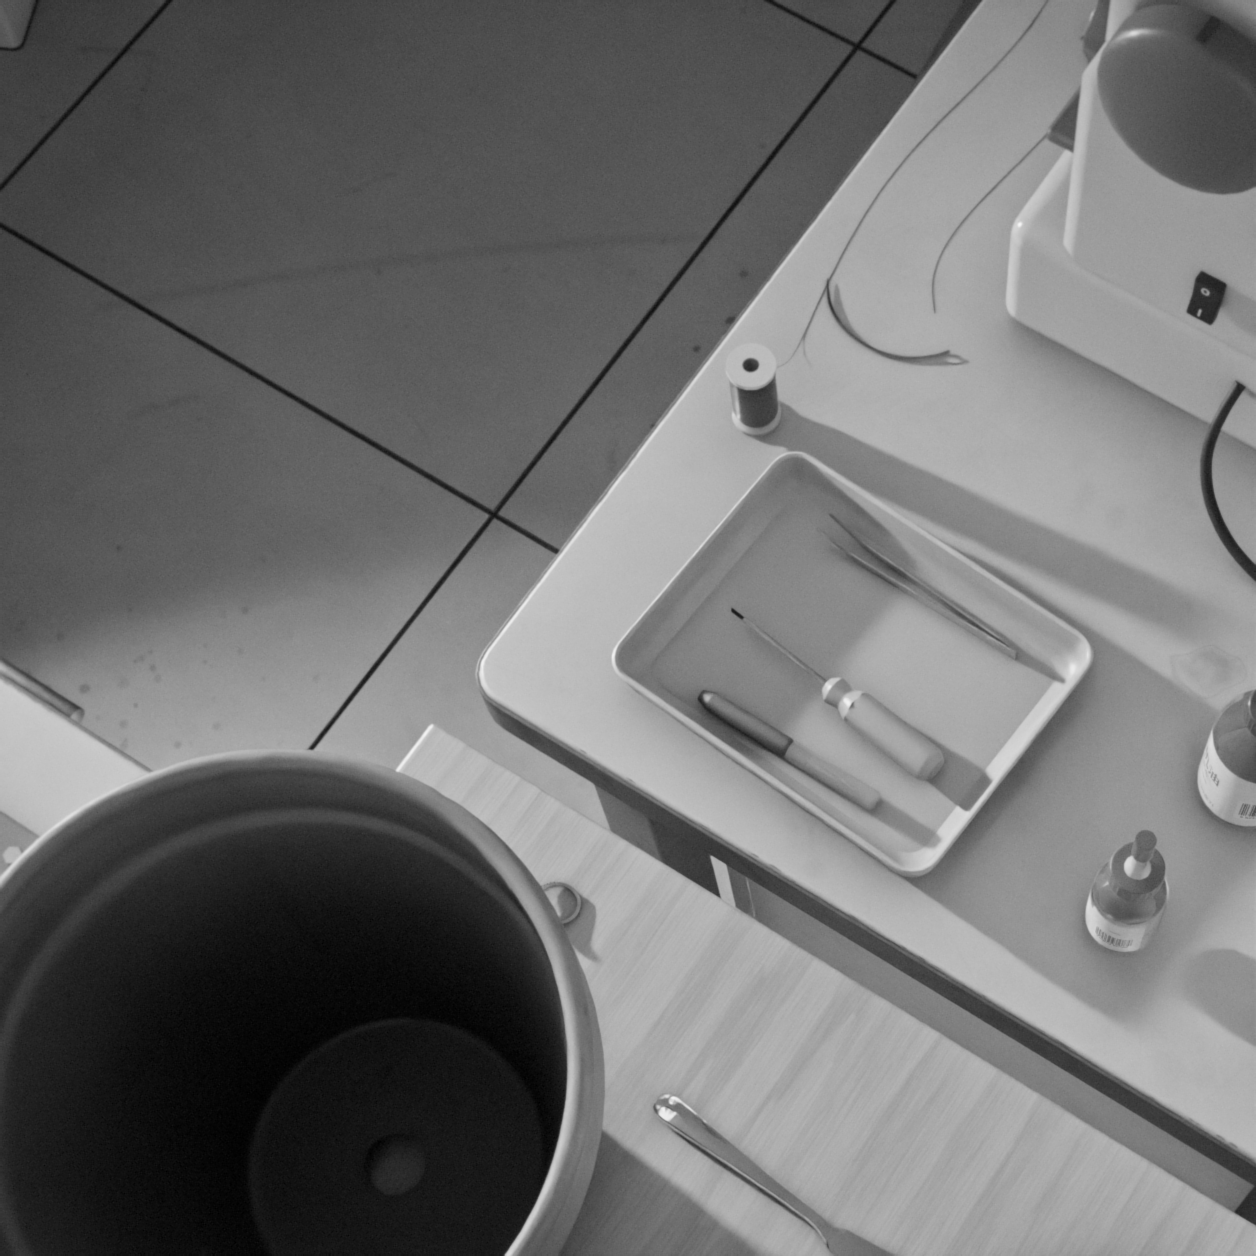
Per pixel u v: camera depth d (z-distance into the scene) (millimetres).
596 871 1037
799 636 1070
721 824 1043
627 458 1971
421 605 1928
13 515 1960
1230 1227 979
